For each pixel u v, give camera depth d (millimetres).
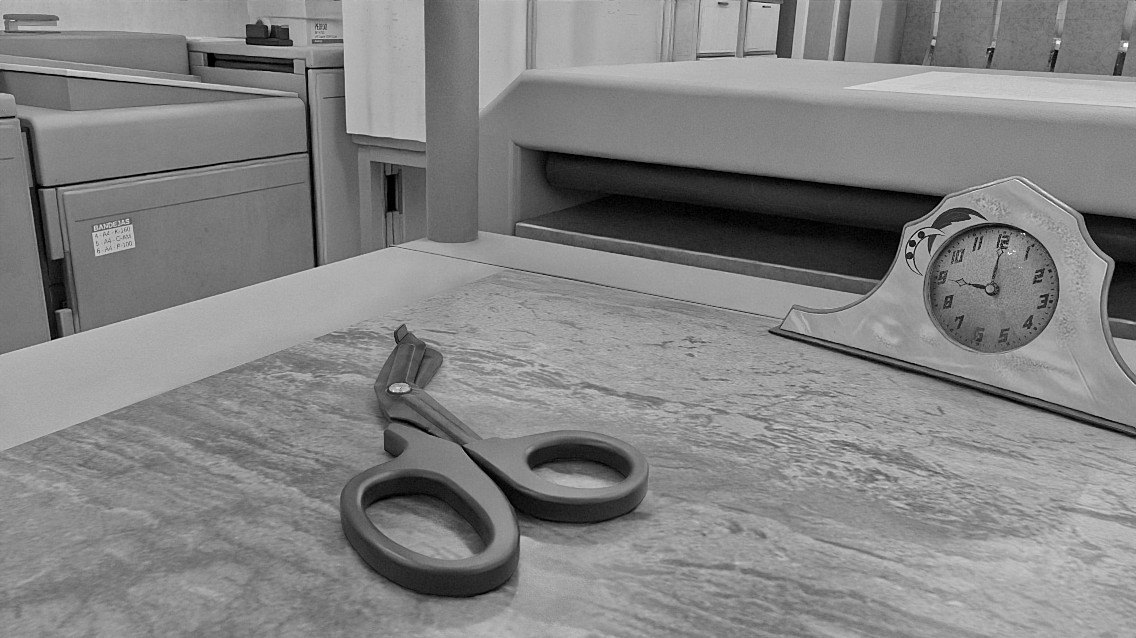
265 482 280
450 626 218
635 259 556
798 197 555
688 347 408
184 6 3746
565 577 238
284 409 331
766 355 402
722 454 309
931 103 487
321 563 240
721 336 424
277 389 348
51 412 324
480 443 291
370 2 2567
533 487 265
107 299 2256
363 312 442
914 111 490
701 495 281
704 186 583
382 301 460
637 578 239
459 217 576
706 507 275
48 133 2065
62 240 2143
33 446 298
